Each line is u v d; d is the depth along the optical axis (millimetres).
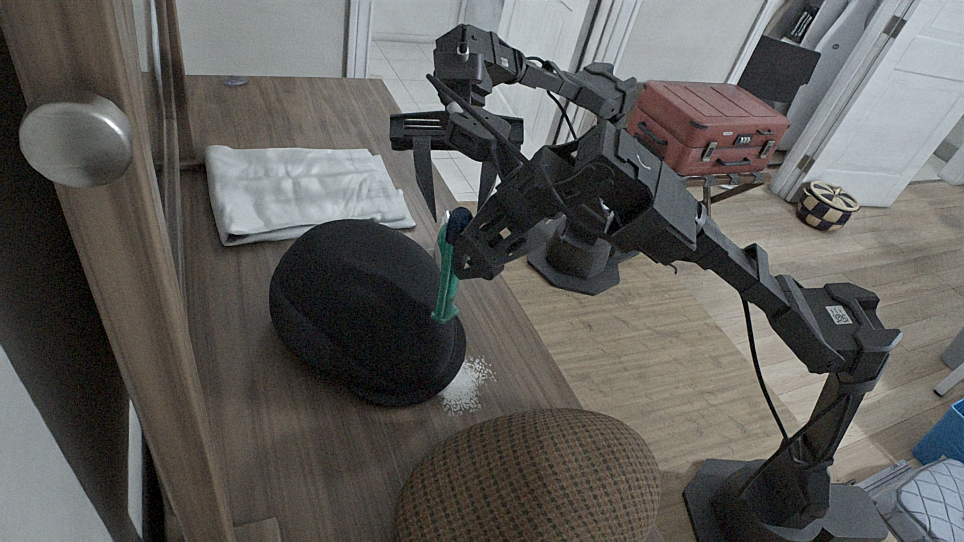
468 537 488
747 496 756
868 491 1754
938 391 2224
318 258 641
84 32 170
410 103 3203
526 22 2609
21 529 251
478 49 638
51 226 364
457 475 526
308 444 598
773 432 963
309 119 1115
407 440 627
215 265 765
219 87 1139
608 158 423
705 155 2000
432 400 674
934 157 4563
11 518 243
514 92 2773
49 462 301
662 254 457
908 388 2228
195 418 315
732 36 2275
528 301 1086
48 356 324
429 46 3950
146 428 305
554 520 479
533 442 524
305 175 950
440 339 683
